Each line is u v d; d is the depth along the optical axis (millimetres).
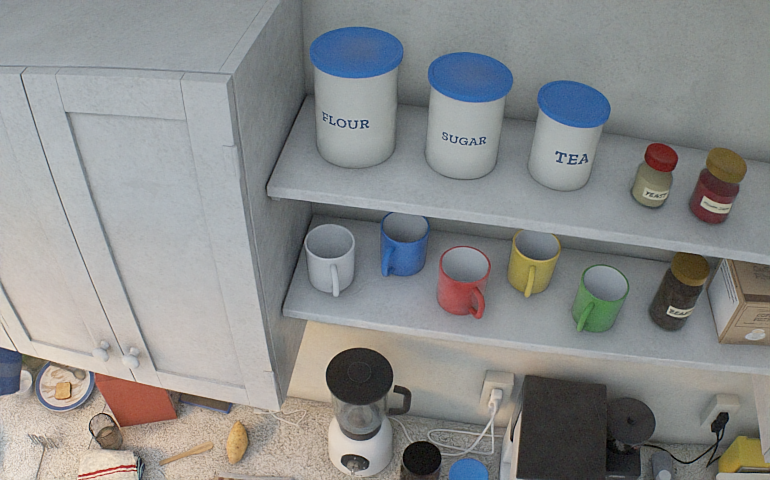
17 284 1156
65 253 1047
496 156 1023
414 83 1114
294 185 993
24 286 1156
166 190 920
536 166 1008
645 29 975
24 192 967
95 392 1827
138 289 1096
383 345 1637
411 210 983
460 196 992
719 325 1180
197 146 845
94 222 979
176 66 792
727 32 947
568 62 1042
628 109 1084
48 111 832
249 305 1063
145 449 1719
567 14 982
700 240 954
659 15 953
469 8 1002
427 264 1278
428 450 1617
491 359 1619
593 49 1017
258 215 980
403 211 987
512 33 1022
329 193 985
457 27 1029
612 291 1198
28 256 1085
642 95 1060
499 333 1177
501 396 1624
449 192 997
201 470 1694
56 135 862
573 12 978
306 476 1707
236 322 1102
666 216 986
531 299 1231
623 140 1109
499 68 963
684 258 1124
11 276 1141
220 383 1259
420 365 1675
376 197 982
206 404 1824
